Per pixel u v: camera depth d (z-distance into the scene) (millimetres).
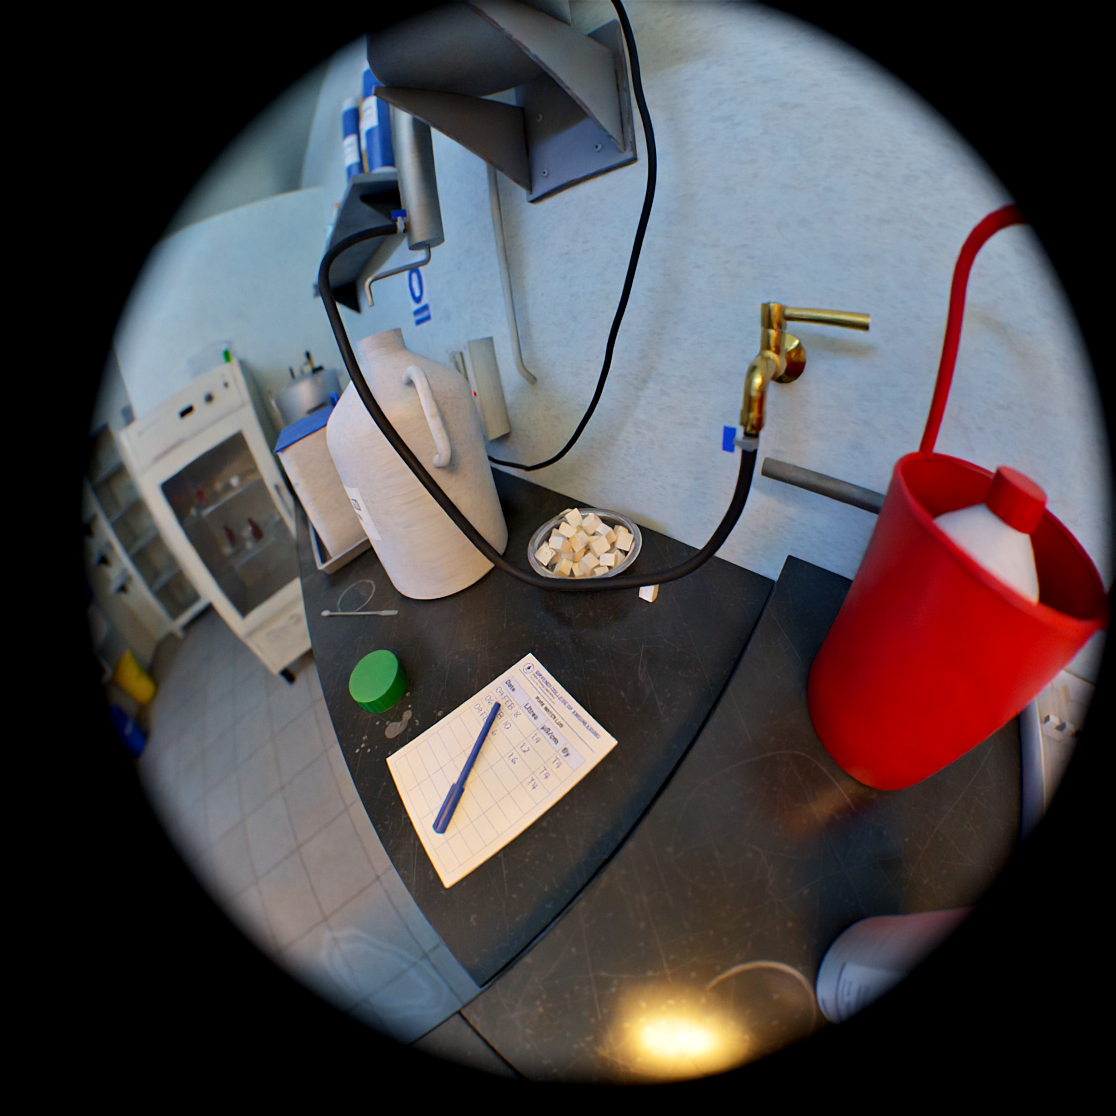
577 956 117
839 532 335
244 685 1155
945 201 103
